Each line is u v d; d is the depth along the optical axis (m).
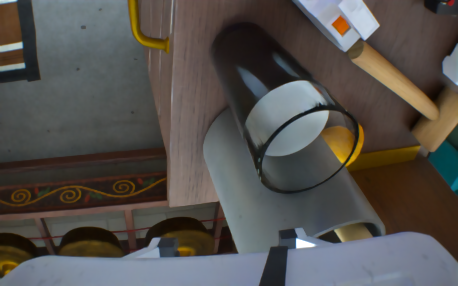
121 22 1.056
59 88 1.131
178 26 0.296
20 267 0.138
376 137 0.469
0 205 0.777
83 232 0.844
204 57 0.322
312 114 0.250
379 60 0.348
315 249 0.152
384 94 0.419
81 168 1.376
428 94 0.446
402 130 0.478
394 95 0.426
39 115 1.169
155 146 1.414
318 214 0.250
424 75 0.419
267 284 0.104
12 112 1.124
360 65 0.351
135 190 0.891
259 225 0.271
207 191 0.439
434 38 0.382
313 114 0.250
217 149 0.349
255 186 0.290
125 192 0.881
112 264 0.151
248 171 0.303
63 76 1.109
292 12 0.315
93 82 1.159
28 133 1.199
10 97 1.086
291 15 0.317
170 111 0.352
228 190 0.317
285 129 0.252
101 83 1.171
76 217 1.259
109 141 1.334
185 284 0.132
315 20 0.281
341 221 0.243
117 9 1.025
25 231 1.164
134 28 0.371
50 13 0.959
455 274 0.106
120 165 1.424
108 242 0.848
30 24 0.956
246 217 0.285
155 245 0.194
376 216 0.264
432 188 0.482
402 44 0.375
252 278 0.133
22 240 0.813
